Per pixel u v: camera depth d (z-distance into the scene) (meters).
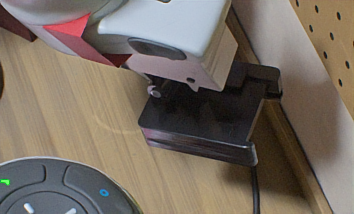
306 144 0.754
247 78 0.614
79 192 0.288
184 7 0.412
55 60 0.846
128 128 0.808
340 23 0.533
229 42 0.513
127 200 0.299
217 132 0.584
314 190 0.744
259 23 0.777
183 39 0.409
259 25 0.779
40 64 0.843
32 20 0.407
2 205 0.278
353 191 0.671
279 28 0.724
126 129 0.807
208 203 0.769
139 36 0.411
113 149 0.796
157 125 0.600
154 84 0.602
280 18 0.713
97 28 0.412
